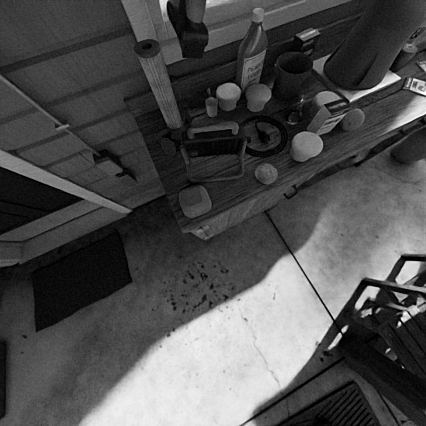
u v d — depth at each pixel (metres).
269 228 1.309
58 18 0.388
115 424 0.955
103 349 1.079
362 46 0.526
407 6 0.431
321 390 0.971
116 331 1.111
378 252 1.218
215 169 0.535
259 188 0.506
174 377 1.017
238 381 0.999
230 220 0.794
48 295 1.198
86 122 0.634
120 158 0.854
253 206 0.736
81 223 1.382
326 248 1.241
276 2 0.565
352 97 0.598
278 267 1.209
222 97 0.565
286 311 1.113
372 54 0.525
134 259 1.267
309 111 0.604
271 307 1.124
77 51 0.452
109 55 0.485
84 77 0.501
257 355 1.038
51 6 0.370
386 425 0.911
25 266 1.280
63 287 1.212
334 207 1.348
